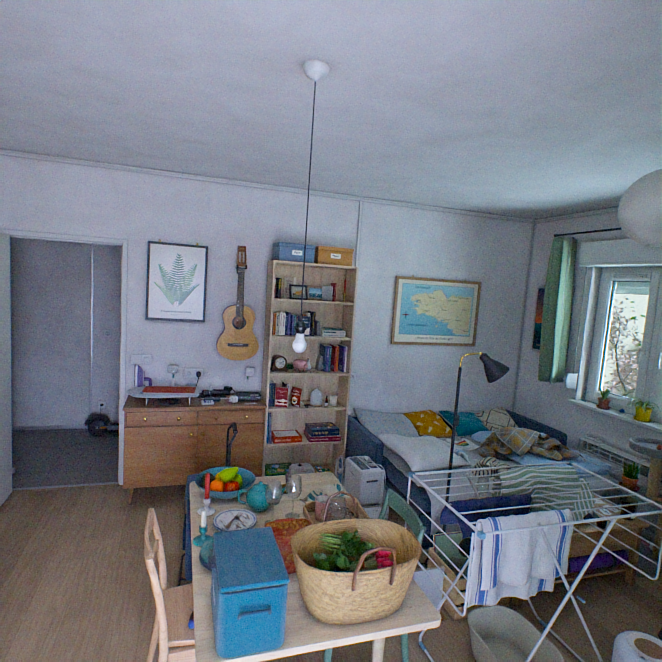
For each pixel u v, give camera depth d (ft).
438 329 15.173
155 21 4.940
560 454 12.307
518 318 16.131
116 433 16.733
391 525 5.591
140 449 11.417
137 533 10.418
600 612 8.793
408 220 14.381
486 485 10.692
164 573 6.484
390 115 7.173
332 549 5.266
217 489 7.278
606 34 4.630
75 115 8.155
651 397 12.088
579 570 9.268
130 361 12.406
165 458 11.631
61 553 9.507
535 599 9.047
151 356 12.528
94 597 8.296
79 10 4.826
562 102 6.288
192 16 4.798
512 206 13.737
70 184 11.460
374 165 10.164
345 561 4.827
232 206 12.712
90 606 8.068
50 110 7.981
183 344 12.773
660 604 9.147
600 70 5.354
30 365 16.118
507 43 4.914
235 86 6.475
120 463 12.635
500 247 15.538
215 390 13.077
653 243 7.097
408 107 6.812
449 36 4.854
